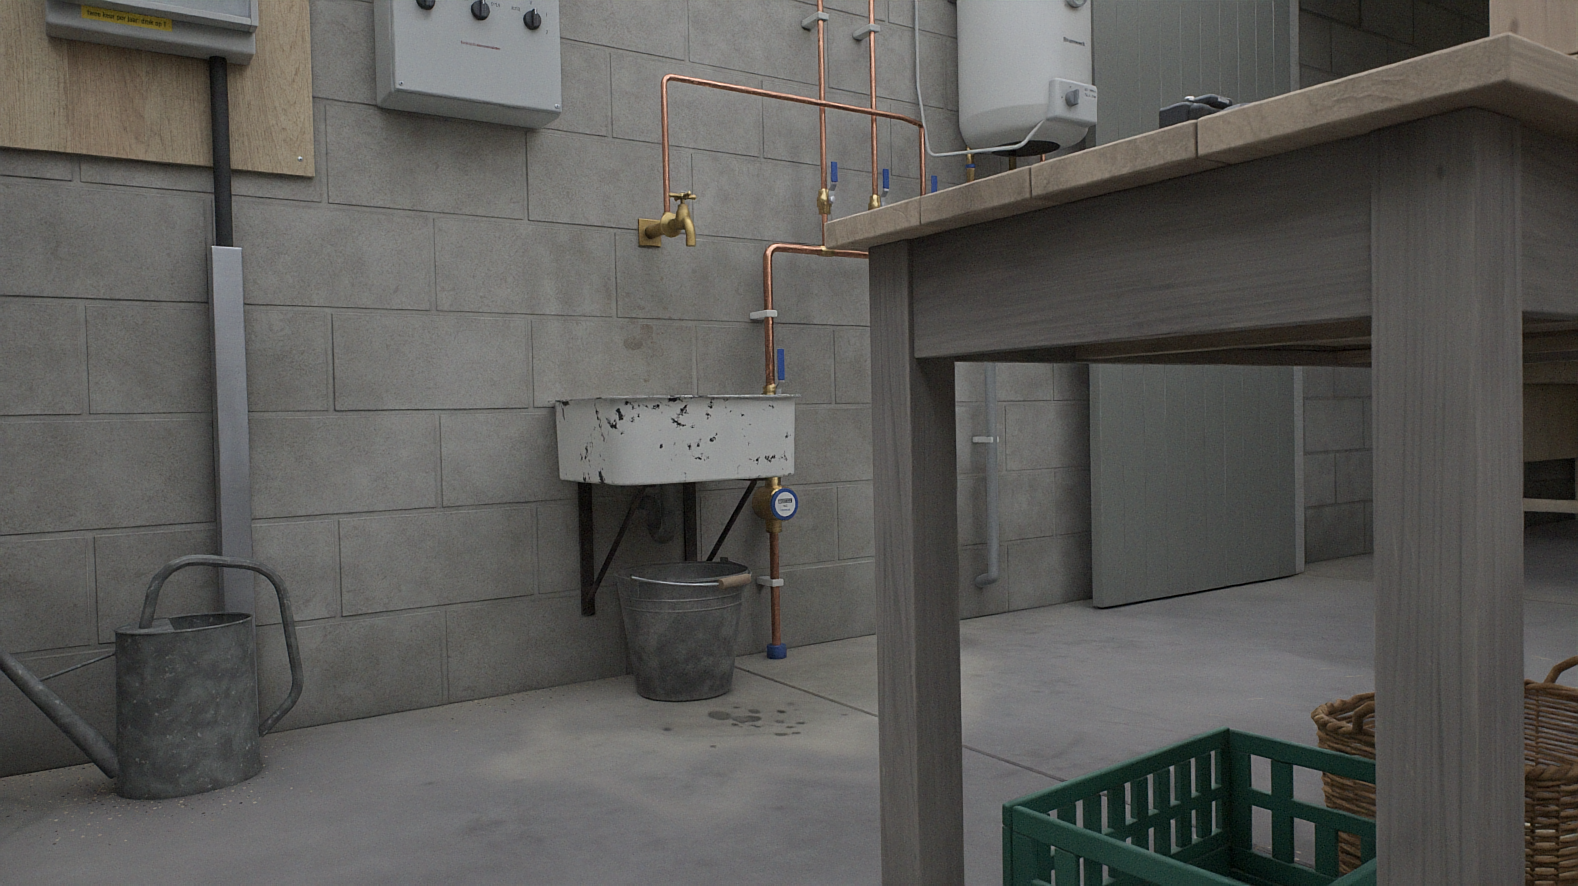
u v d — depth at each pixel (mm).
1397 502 634
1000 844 1434
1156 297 777
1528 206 644
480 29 2113
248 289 2008
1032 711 2069
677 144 2501
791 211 2679
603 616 2409
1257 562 3512
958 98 2981
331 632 2093
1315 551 3972
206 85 1951
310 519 2072
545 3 2186
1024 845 1037
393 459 2155
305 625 2069
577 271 2368
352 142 2107
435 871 1388
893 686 1032
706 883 1334
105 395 1885
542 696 2268
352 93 2106
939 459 1019
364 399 2123
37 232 1829
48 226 1837
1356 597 3218
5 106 1788
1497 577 613
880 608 1044
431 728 2047
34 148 1810
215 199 1936
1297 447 3691
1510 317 619
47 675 1841
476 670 2251
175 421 1944
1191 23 3301
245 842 1501
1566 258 673
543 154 2321
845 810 1571
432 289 2196
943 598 1023
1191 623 2884
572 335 2363
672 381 2499
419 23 2048
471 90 2104
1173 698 2139
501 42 2136
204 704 1715
